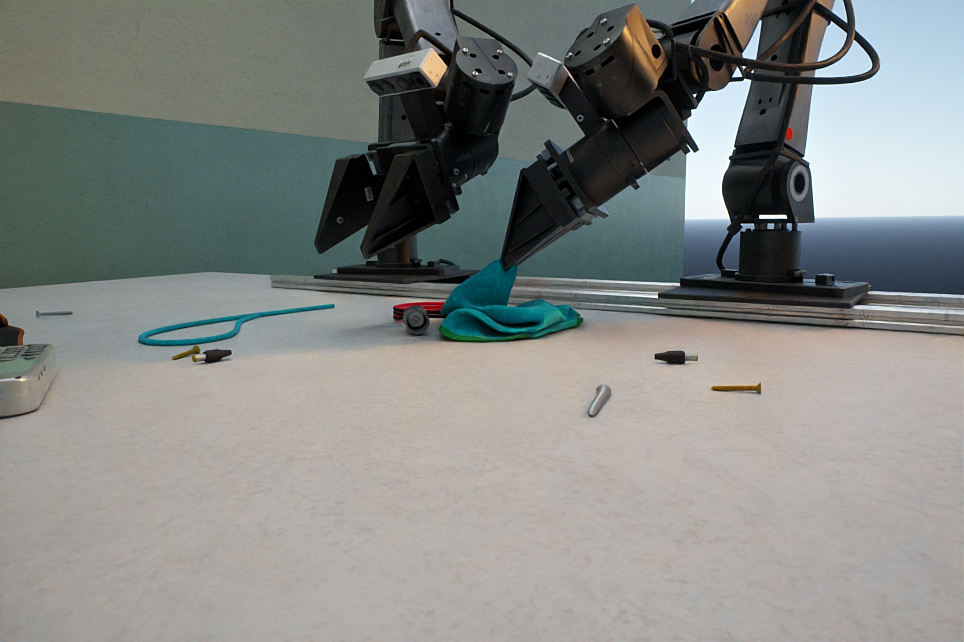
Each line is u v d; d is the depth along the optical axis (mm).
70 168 1442
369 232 582
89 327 730
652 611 190
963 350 538
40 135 1391
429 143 593
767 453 314
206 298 991
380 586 205
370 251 588
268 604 196
